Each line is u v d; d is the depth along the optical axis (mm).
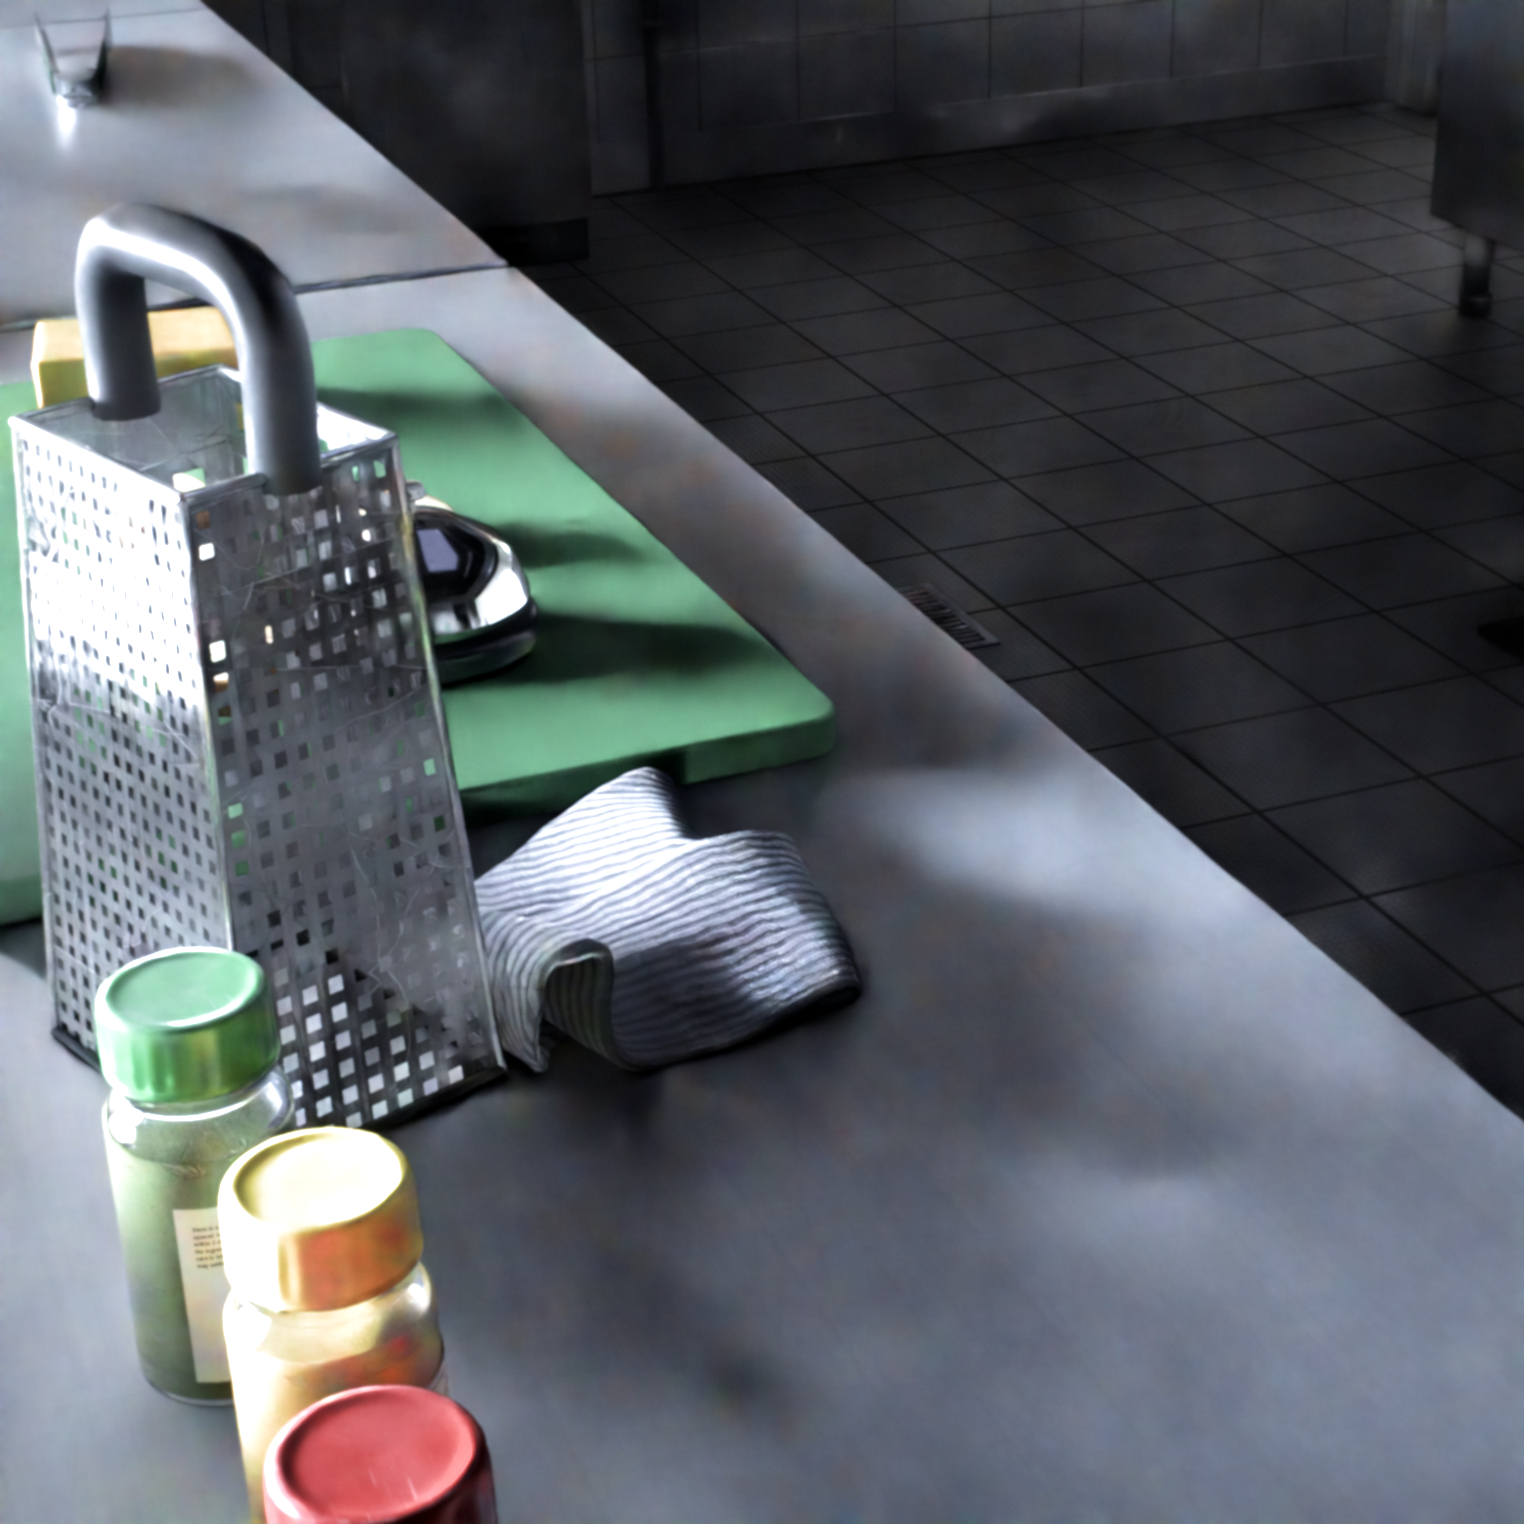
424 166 4609
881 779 933
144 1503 617
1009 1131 741
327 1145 561
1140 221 4941
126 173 1710
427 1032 794
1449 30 4223
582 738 932
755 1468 623
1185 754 2998
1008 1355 656
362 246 1547
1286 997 800
